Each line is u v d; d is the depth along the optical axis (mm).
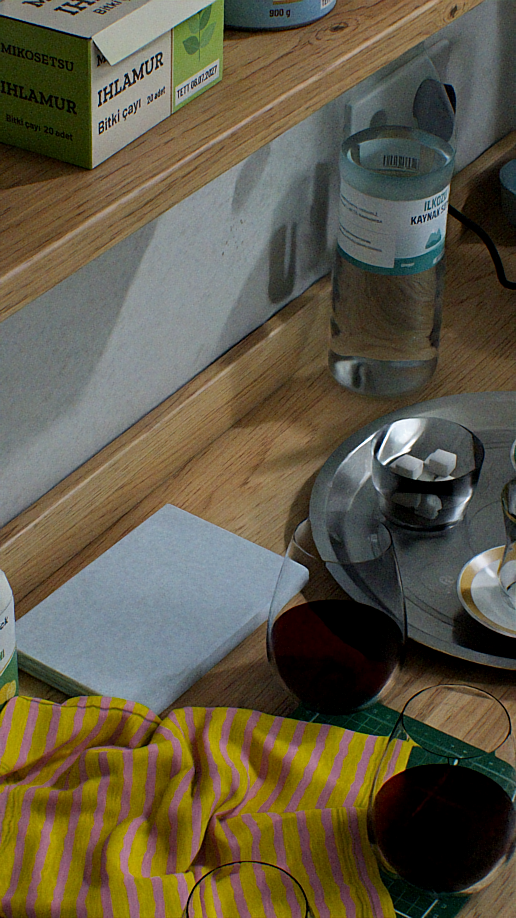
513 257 1885
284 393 1694
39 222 1029
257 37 1217
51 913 1207
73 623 1428
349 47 1209
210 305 1590
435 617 1466
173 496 1577
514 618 1457
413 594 1486
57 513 1470
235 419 1653
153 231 1481
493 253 1790
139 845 1254
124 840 1248
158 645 1412
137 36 1059
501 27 1868
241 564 1486
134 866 1238
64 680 1387
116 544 1501
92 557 1514
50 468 1476
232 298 1616
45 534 1466
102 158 1080
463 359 1743
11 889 1232
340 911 1232
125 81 1075
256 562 1489
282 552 1525
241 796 1282
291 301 1704
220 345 1627
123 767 1291
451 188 1864
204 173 1109
